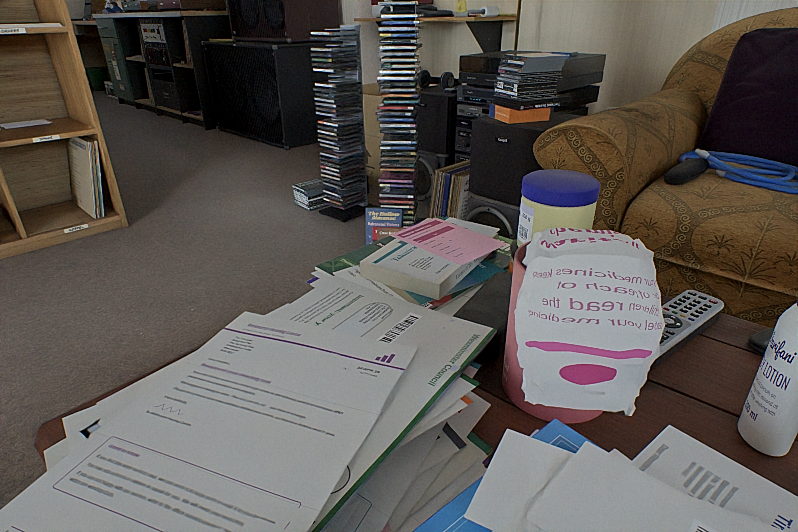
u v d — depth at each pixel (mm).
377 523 369
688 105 1541
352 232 2059
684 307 623
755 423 443
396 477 401
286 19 3060
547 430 360
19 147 2099
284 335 524
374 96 2369
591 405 398
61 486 361
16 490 956
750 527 284
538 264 395
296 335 523
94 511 341
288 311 576
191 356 498
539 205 635
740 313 1108
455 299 667
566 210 622
